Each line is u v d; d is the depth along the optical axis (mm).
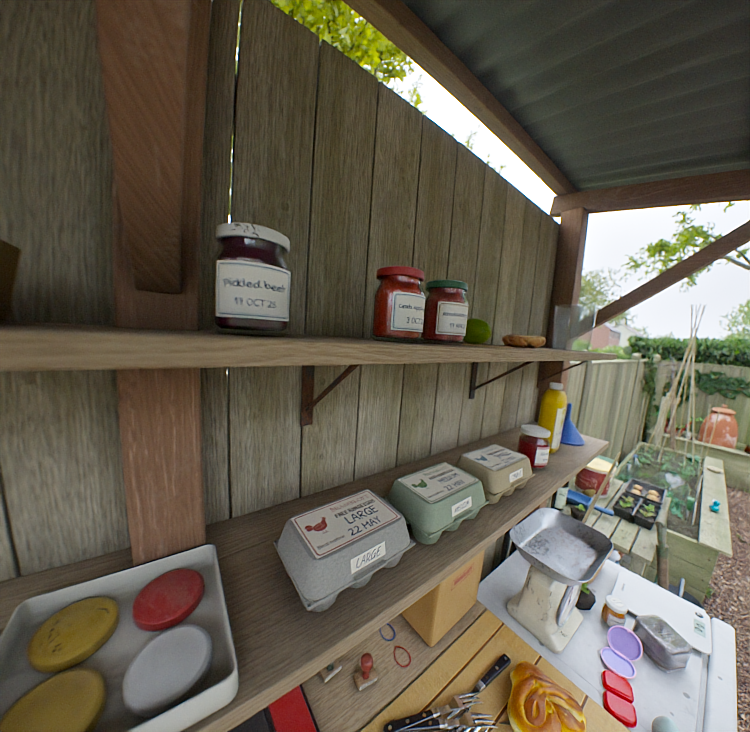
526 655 578
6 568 267
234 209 361
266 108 364
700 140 617
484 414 826
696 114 561
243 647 239
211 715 188
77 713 167
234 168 354
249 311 228
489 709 479
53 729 156
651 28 415
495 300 777
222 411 388
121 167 168
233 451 404
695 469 2648
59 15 235
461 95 601
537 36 465
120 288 250
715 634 639
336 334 482
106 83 133
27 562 278
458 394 729
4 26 215
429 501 383
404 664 555
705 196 681
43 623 221
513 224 784
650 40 427
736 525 2325
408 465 632
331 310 470
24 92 232
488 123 679
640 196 795
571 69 527
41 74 237
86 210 275
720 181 655
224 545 358
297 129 393
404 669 546
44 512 284
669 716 475
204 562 321
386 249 523
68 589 245
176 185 189
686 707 487
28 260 254
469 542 397
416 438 651
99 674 193
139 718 178
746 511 2527
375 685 514
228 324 232
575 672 565
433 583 334
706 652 579
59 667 196
